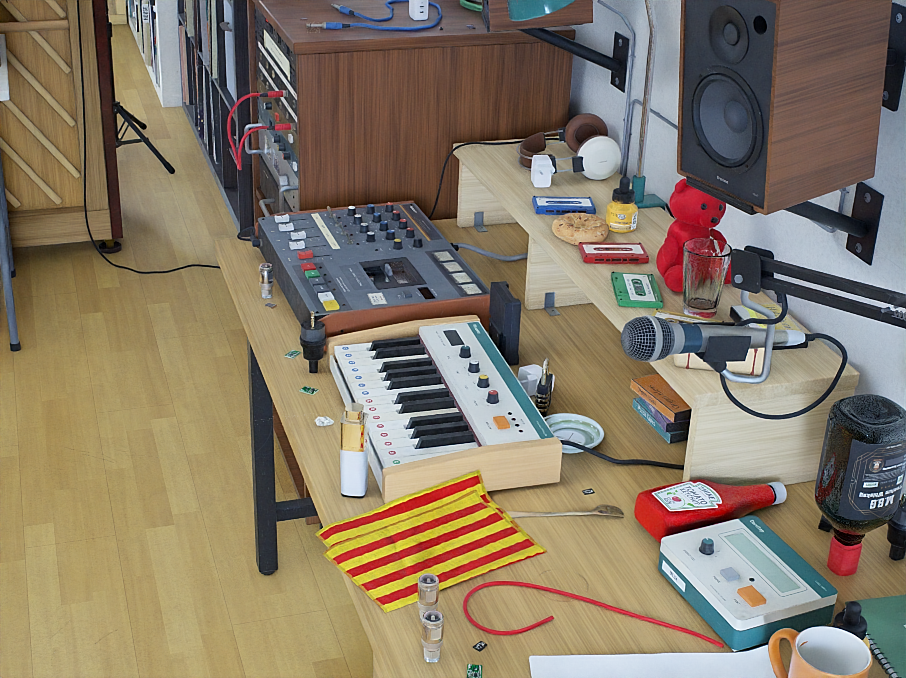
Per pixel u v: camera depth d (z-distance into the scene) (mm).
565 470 1837
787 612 1508
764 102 1530
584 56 2435
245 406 3436
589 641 1518
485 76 2556
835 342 1586
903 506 1638
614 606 1576
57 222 4149
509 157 2481
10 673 2512
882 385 1789
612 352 2155
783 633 1411
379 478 1766
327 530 1695
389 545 1666
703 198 1931
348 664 2571
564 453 1877
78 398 3444
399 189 2606
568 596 1587
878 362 1792
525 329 2219
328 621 2684
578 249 2105
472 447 1794
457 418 1845
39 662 2543
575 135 2495
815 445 1804
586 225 2147
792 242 1966
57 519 2964
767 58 1503
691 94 1633
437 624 1452
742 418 1743
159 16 5469
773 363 1782
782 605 1509
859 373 1837
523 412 1847
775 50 1484
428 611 1467
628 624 1547
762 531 1638
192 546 2893
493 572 1627
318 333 2022
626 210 2156
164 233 4429
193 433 3310
